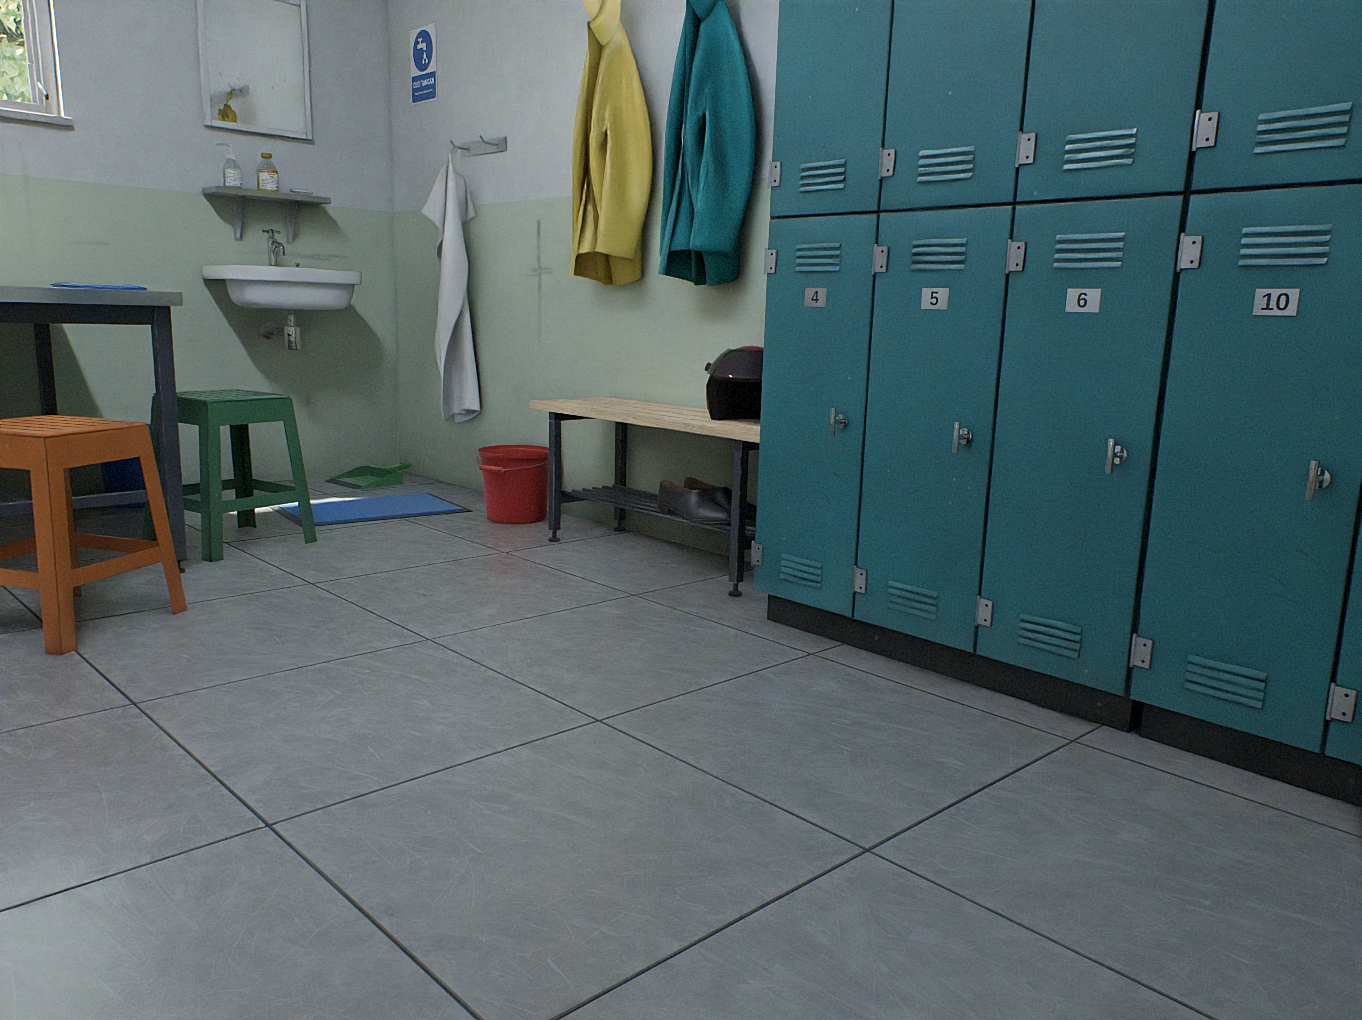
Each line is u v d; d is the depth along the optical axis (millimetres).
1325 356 1581
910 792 1654
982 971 1212
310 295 3870
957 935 1280
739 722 1912
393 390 4565
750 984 1175
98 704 1921
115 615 2450
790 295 2318
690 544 3310
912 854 1467
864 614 2265
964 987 1182
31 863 1389
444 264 3936
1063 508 1906
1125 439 1811
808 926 1288
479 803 1577
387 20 4292
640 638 2380
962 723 1940
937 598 2125
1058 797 1655
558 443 3268
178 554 2811
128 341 3827
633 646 2323
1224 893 1396
